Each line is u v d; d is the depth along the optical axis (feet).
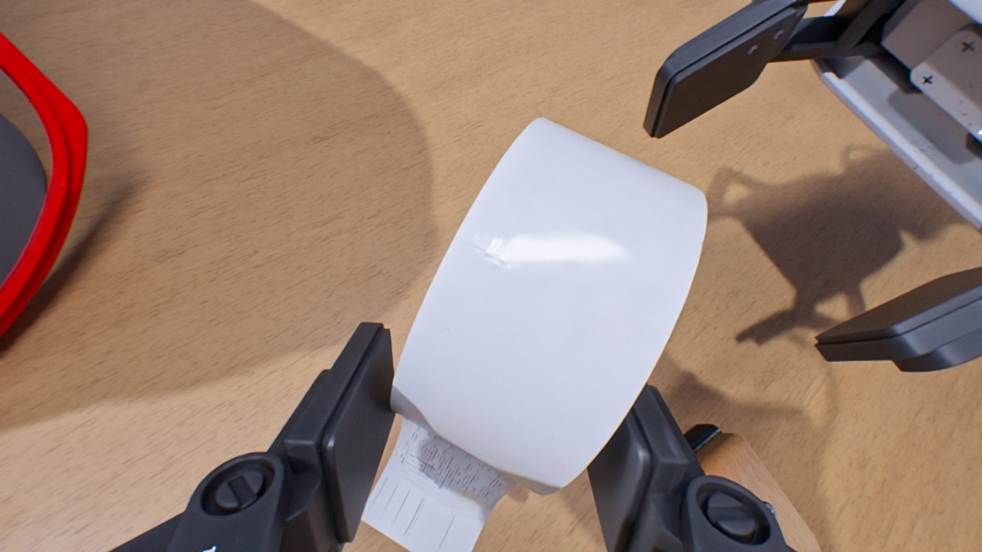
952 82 0.350
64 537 0.539
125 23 0.973
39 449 0.577
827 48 0.404
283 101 0.943
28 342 0.635
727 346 0.834
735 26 0.347
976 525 0.747
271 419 0.639
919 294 0.326
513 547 0.613
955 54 0.338
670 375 0.784
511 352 0.232
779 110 1.245
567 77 1.155
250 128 0.892
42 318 0.654
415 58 1.087
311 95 0.966
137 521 0.558
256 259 0.756
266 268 0.751
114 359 0.643
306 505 0.196
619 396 0.223
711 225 0.982
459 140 0.977
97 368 0.634
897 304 0.329
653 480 0.204
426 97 1.026
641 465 0.207
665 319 0.222
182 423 0.618
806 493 0.722
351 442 0.237
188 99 0.901
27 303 0.618
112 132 0.831
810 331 0.885
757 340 0.853
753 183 1.075
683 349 0.814
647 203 0.252
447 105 1.025
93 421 0.602
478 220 0.235
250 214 0.797
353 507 0.247
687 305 0.865
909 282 0.999
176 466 0.593
